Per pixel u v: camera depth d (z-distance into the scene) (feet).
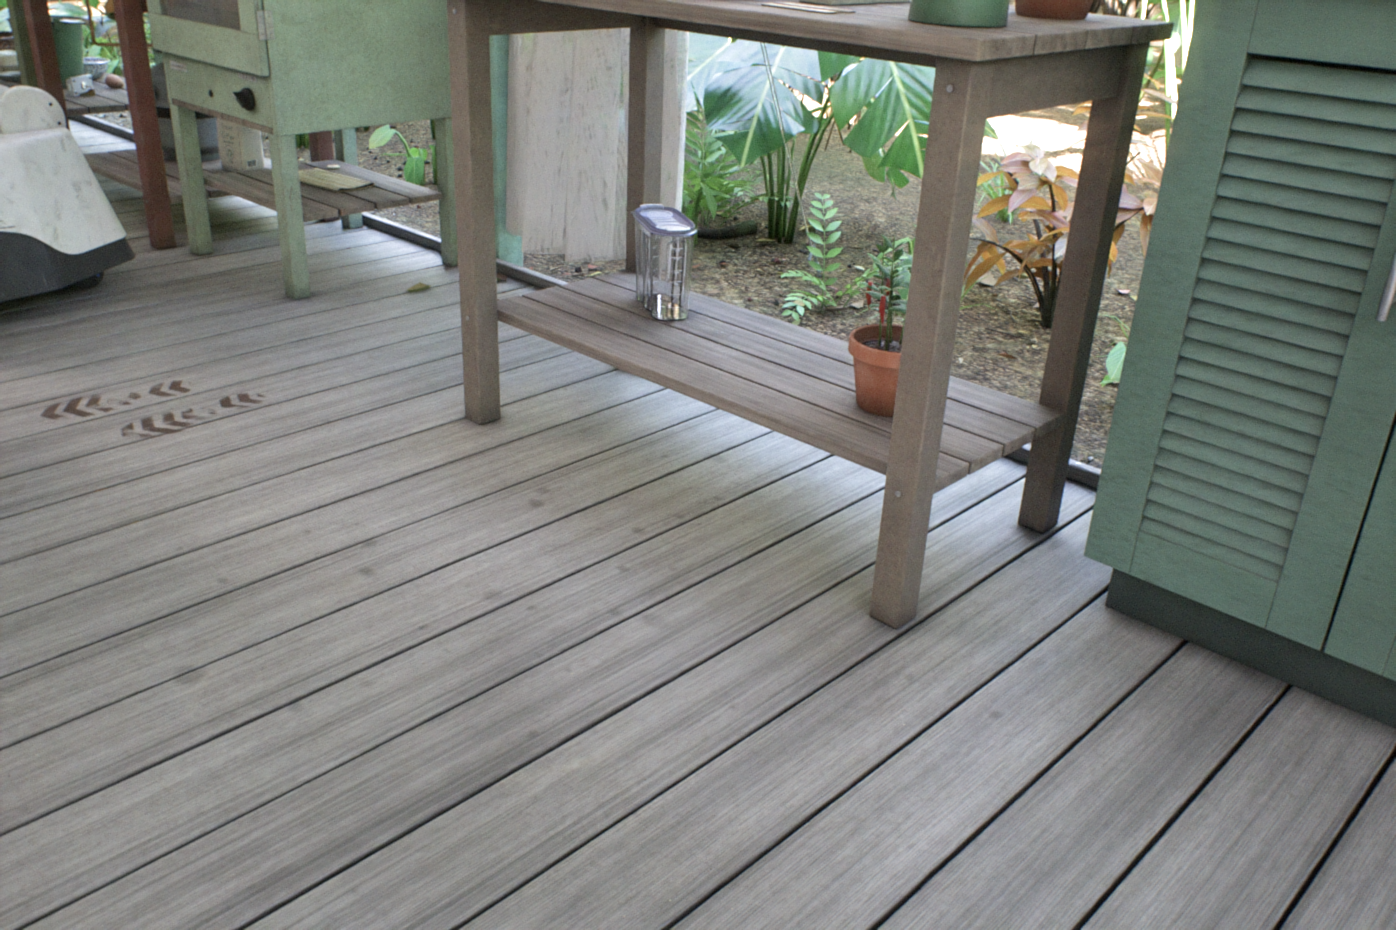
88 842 4.166
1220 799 4.632
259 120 9.134
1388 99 4.312
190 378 8.008
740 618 5.643
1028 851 4.330
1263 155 4.654
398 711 4.898
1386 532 4.730
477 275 7.113
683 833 4.335
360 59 9.307
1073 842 4.382
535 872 4.137
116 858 4.105
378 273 10.321
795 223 14.081
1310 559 4.966
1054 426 6.179
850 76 11.514
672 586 5.876
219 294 9.622
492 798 4.457
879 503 6.788
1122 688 5.269
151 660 5.138
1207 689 5.291
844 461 7.277
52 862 4.076
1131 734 4.976
